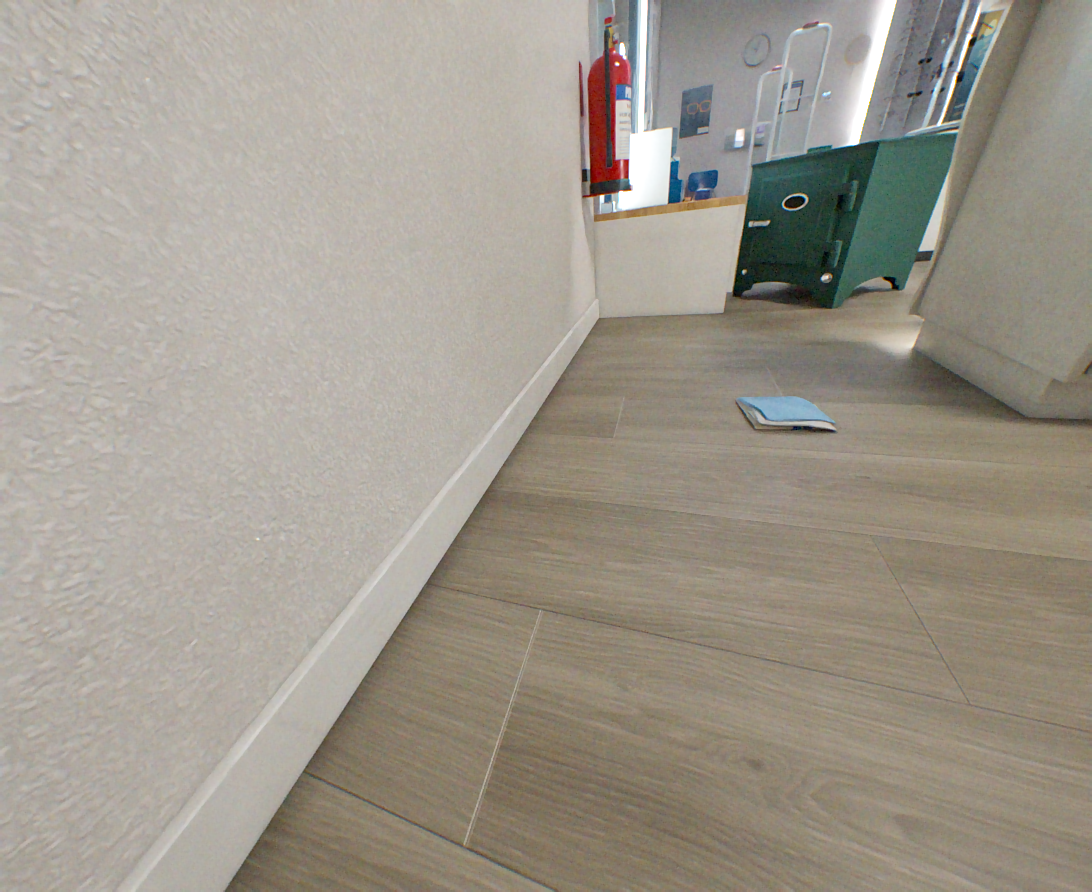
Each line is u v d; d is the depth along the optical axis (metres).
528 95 0.856
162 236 0.257
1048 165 0.745
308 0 0.345
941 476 0.640
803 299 1.740
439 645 0.479
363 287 0.430
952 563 0.497
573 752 0.368
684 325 1.592
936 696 0.374
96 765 0.243
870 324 1.341
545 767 0.360
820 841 0.300
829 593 0.480
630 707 0.396
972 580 0.474
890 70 4.546
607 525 0.629
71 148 0.216
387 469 0.489
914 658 0.405
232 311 0.302
